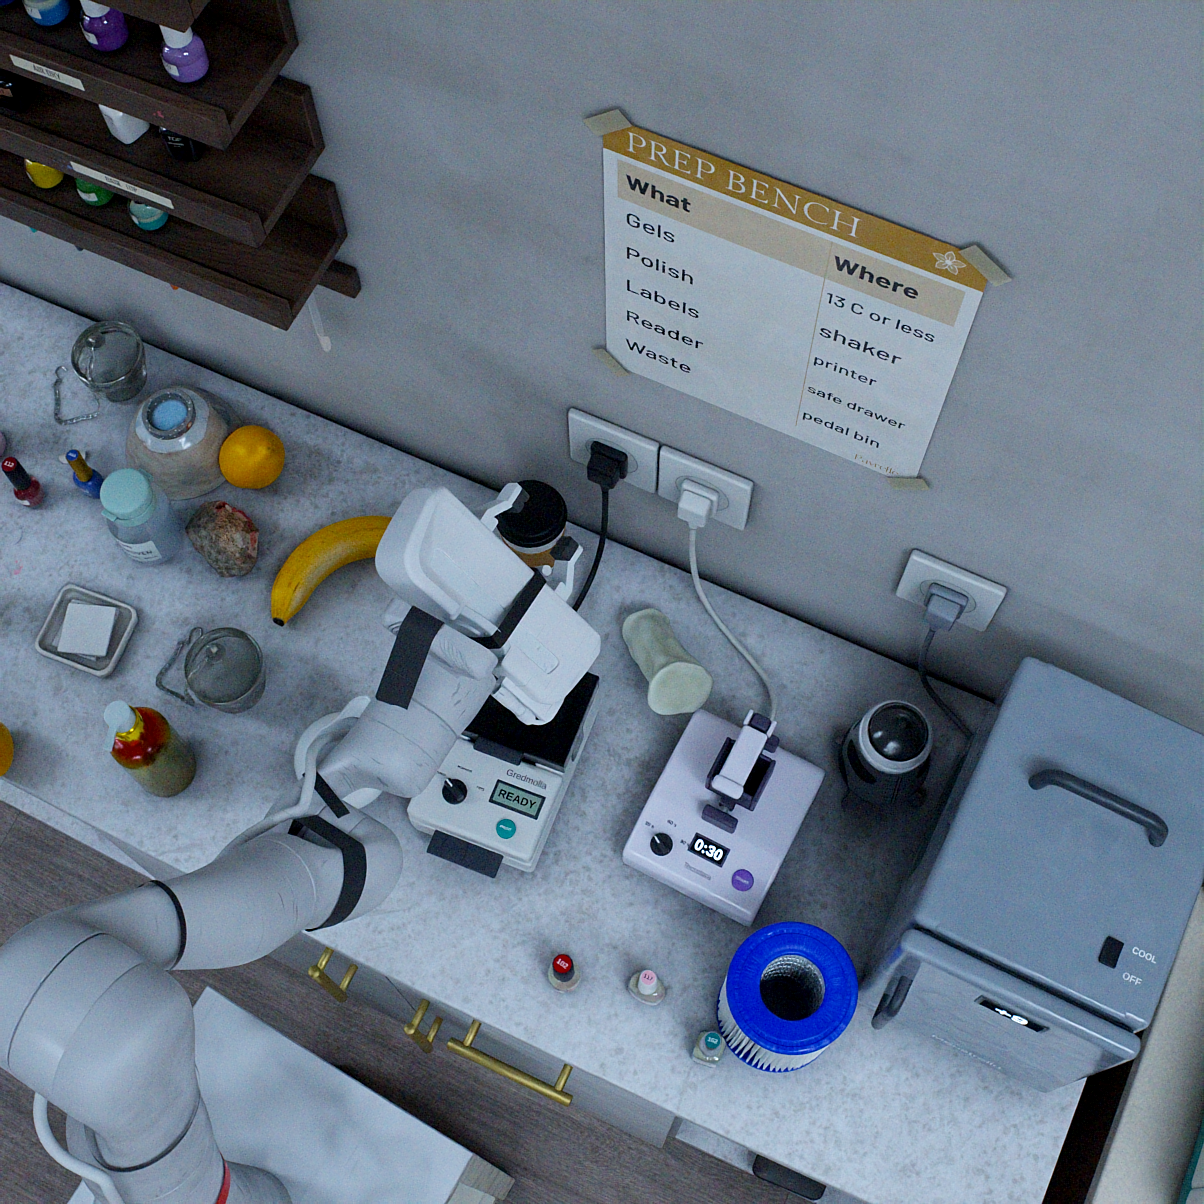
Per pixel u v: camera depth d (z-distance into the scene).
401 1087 2.120
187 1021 0.849
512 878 1.424
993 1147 1.326
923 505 1.236
